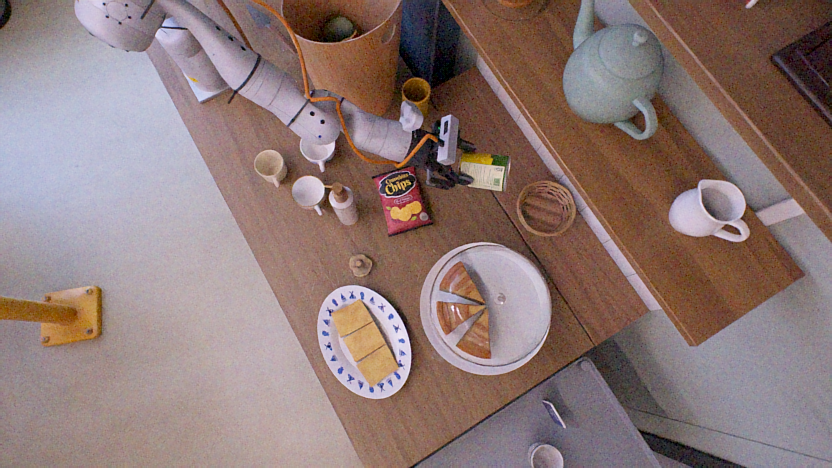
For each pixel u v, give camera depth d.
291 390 1.913
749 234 0.624
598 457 1.112
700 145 0.743
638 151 0.722
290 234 1.152
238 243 2.063
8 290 1.995
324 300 1.113
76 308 1.942
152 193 2.113
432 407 1.057
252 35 1.291
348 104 0.821
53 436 1.857
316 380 1.924
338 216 1.102
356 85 1.035
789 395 0.861
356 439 1.038
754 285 0.673
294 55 1.278
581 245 1.158
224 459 1.845
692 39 0.423
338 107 0.782
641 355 1.311
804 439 0.888
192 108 1.233
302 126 0.769
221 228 2.079
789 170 0.394
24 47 2.285
